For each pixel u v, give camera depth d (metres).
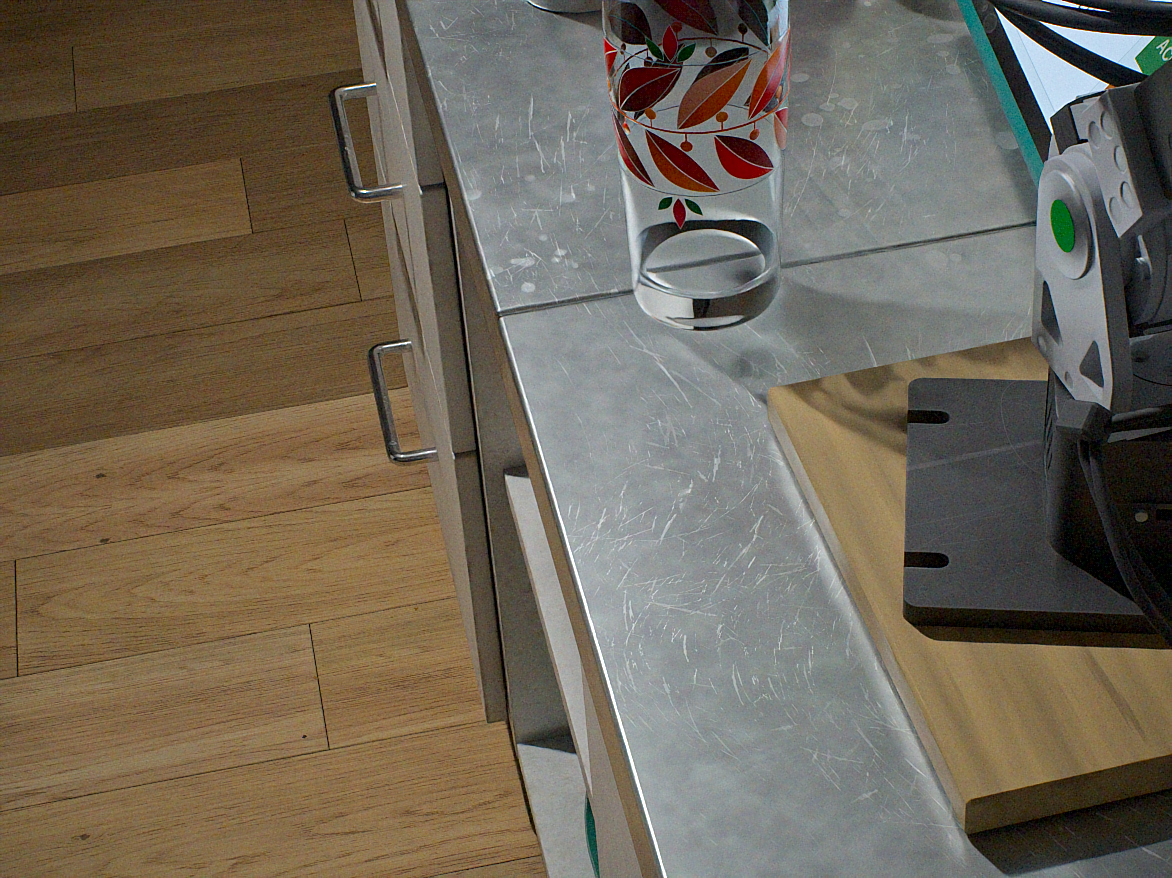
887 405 0.932
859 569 0.862
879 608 0.846
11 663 2.175
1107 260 0.775
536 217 1.078
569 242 1.062
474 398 1.682
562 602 1.611
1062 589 0.834
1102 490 0.781
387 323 2.538
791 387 0.944
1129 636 0.828
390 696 2.114
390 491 2.327
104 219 2.724
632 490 0.930
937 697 0.811
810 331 1.001
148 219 2.718
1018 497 0.873
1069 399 0.795
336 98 1.872
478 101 1.157
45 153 2.840
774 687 0.844
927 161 1.093
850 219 1.062
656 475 0.936
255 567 2.255
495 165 1.113
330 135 2.831
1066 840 0.783
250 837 1.998
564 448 0.952
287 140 2.829
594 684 0.878
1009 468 0.885
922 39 1.176
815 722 0.830
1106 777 0.782
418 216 1.639
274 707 2.112
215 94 2.919
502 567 1.781
